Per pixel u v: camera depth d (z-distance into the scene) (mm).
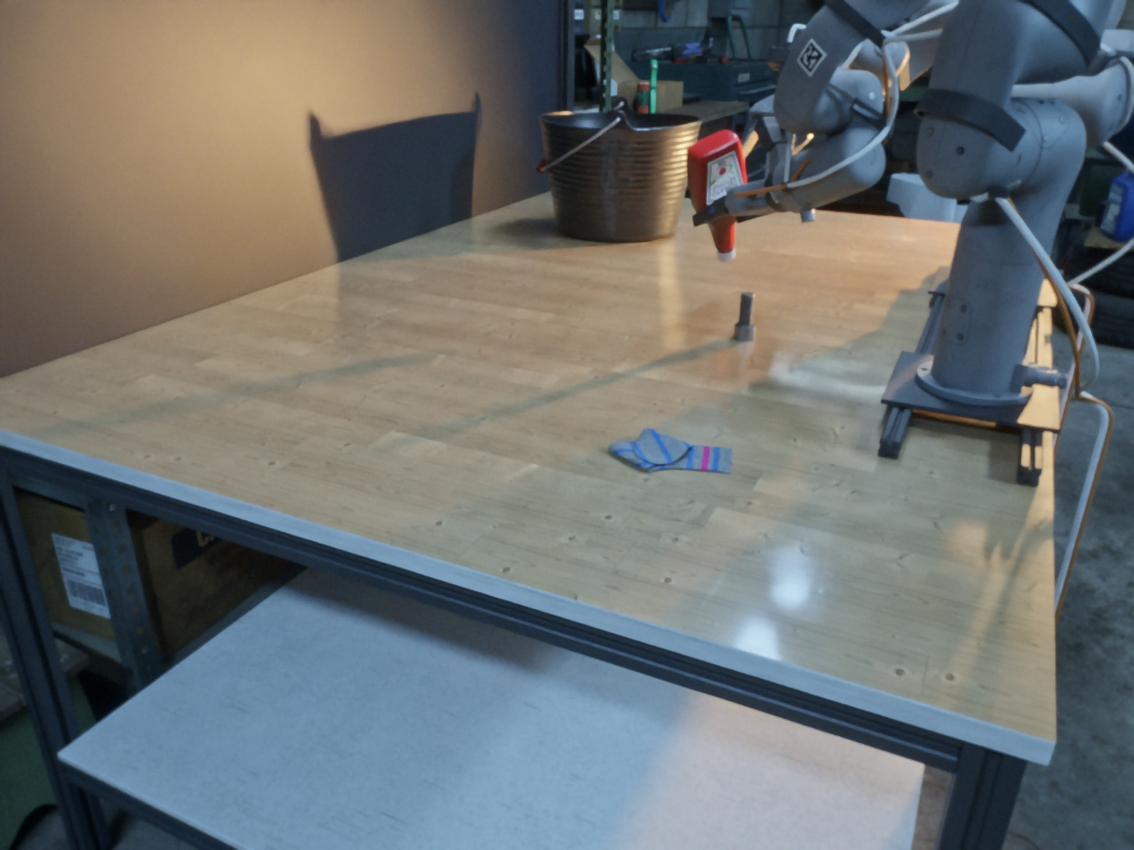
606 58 2555
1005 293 944
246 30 1342
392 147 1707
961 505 834
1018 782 594
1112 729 1603
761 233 1886
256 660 1401
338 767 1203
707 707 1314
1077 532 1032
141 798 1160
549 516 809
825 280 1550
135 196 1225
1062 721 1620
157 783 1175
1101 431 981
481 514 811
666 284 1518
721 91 3509
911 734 626
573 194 1767
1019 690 604
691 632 658
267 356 1181
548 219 1997
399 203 1759
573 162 1729
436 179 1857
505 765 1209
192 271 1336
